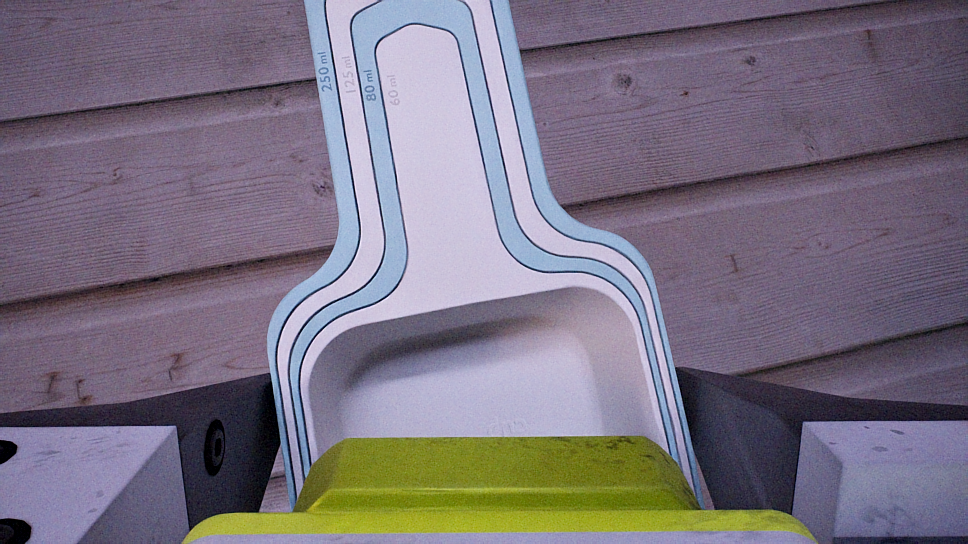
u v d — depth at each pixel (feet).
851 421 0.321
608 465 0.210
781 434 0.342
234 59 1.749
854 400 0.380
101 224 1.548
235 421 0.398
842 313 1.603
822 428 0.315
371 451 0.218
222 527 0.193
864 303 1.618
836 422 0.320
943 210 1.736
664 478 0.204
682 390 0.506
